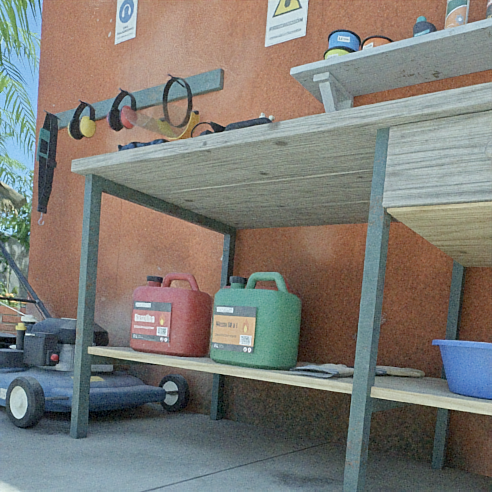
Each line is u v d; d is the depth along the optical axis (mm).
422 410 1580
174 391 1994
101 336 1899
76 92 2527
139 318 1396
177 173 1326
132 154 1260
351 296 1710
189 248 2116
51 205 2651
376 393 966
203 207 1666
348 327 1718
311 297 1796
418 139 888
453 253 1271
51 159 2479
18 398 1509
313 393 1795
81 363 1434
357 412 965
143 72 2260
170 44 2167
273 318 1148
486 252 1221
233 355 1192
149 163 1266
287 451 1548
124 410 2000
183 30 2124
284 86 1851
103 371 1923
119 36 2338
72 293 2558
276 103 1871
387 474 1383
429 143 877
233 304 1192
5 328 3906
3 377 1703
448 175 860
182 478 1167
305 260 1808
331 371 1069
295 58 1824
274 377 1094
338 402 1741
